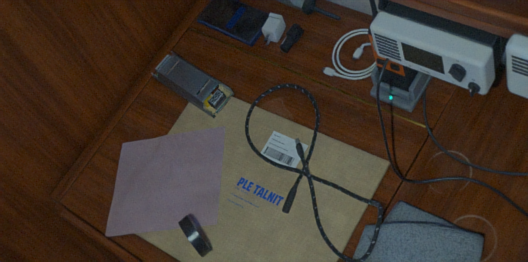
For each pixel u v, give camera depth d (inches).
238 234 46.15
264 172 47.98
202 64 55.18
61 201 52.59
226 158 49.59
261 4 56.49
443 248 39.61
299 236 44.67
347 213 44.44
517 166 42.66
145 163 51.64
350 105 48.79
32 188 51.89
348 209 44.56
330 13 52.93
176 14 58.00
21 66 47.66
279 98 51.06
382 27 35.23
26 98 48.85
